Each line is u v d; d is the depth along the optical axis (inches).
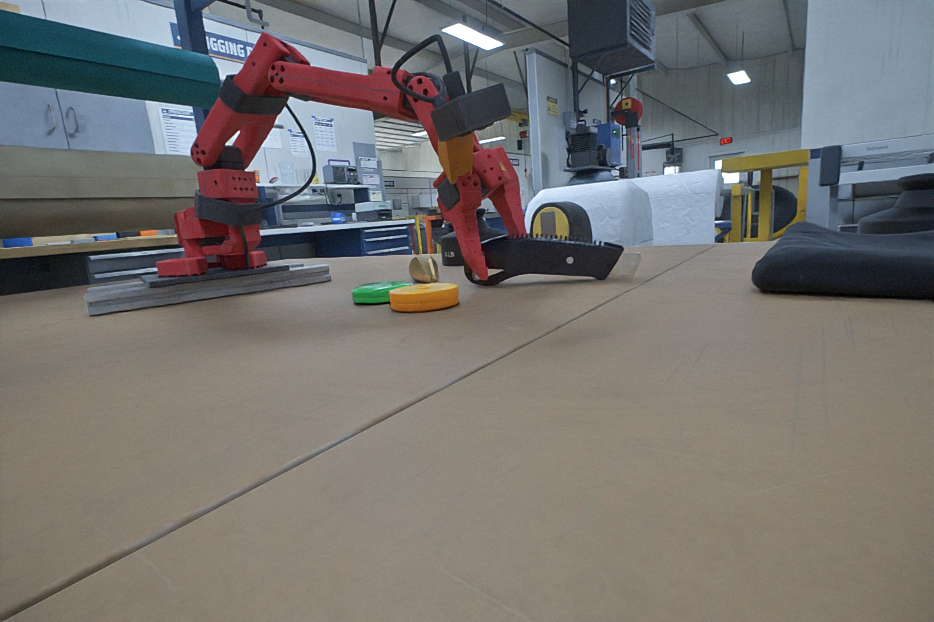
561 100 205.05
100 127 105.56
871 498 3.62
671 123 553.72
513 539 3.51
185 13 53.07
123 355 10.74
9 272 100.72
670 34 418.23
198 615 3.04
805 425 4.84
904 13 100.89
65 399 7.83
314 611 3.00
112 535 3.98
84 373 9.42
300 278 22.33
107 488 4.77
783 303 10.32
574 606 2.86
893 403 5.16
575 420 5.42
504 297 14.17
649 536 3.42
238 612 3.04
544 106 192.88
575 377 6.82
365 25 359.93
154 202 43.16
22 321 18.03
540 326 10.11
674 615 2.74
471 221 16.07
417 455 4.91
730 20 386.81
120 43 41.45
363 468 4.74
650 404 5.68
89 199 39.22
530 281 17.13
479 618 2.84
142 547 3.87
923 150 96.17
